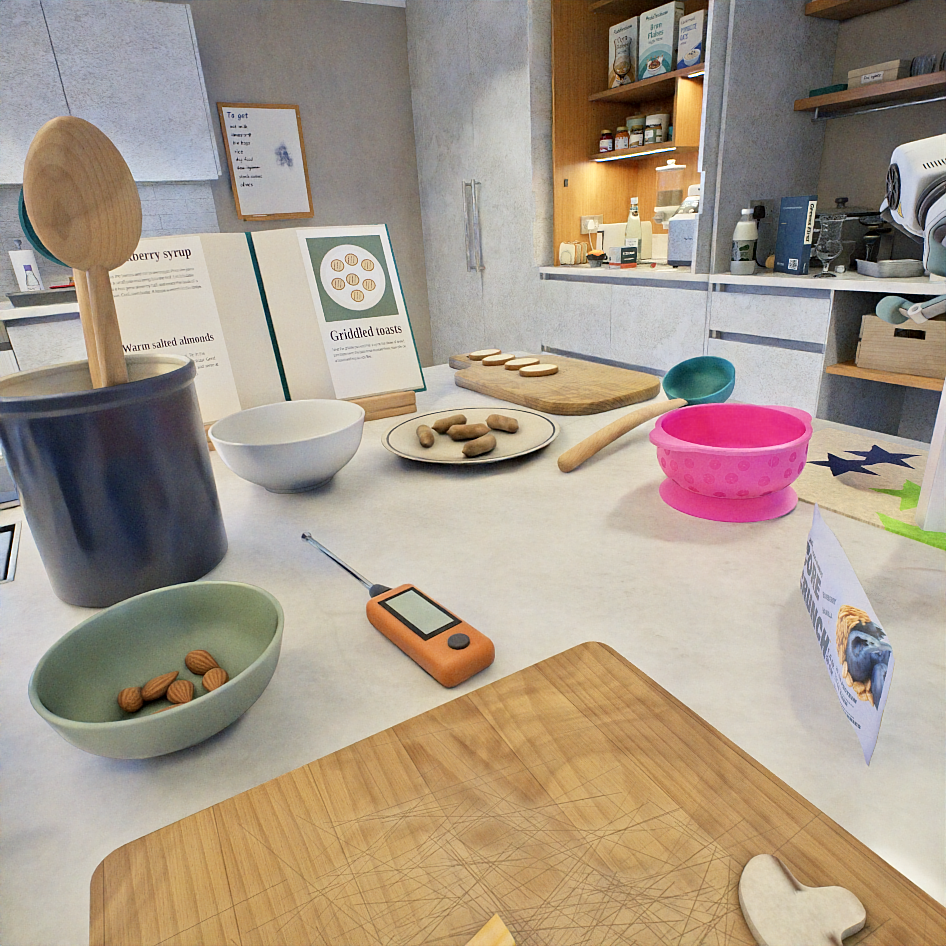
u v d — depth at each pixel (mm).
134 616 370
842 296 2105
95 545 430
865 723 289
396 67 3963
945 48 2161
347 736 325
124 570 441
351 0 3716
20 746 333
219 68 3485
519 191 3323
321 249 871
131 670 360
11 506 637
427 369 1124
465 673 351
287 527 558
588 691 313
